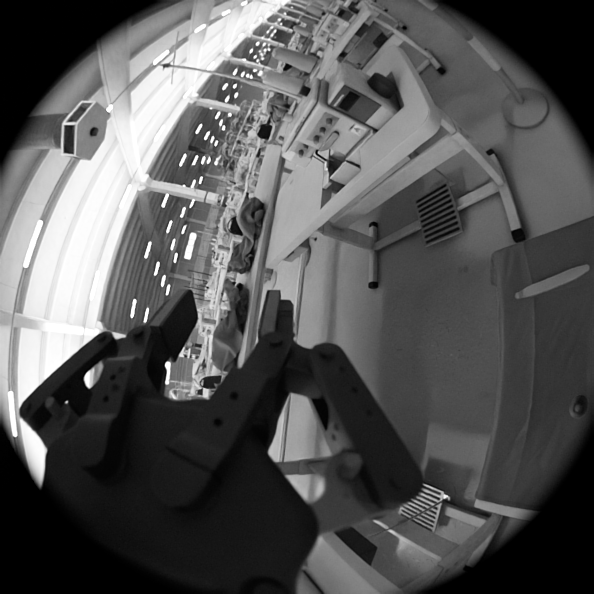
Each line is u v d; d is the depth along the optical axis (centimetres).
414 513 77.9
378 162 53.8
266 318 10.1
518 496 14.7
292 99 166.9
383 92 49.2
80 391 6.4
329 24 99.0
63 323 689.7
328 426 7.0
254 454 5.0
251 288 148.9
